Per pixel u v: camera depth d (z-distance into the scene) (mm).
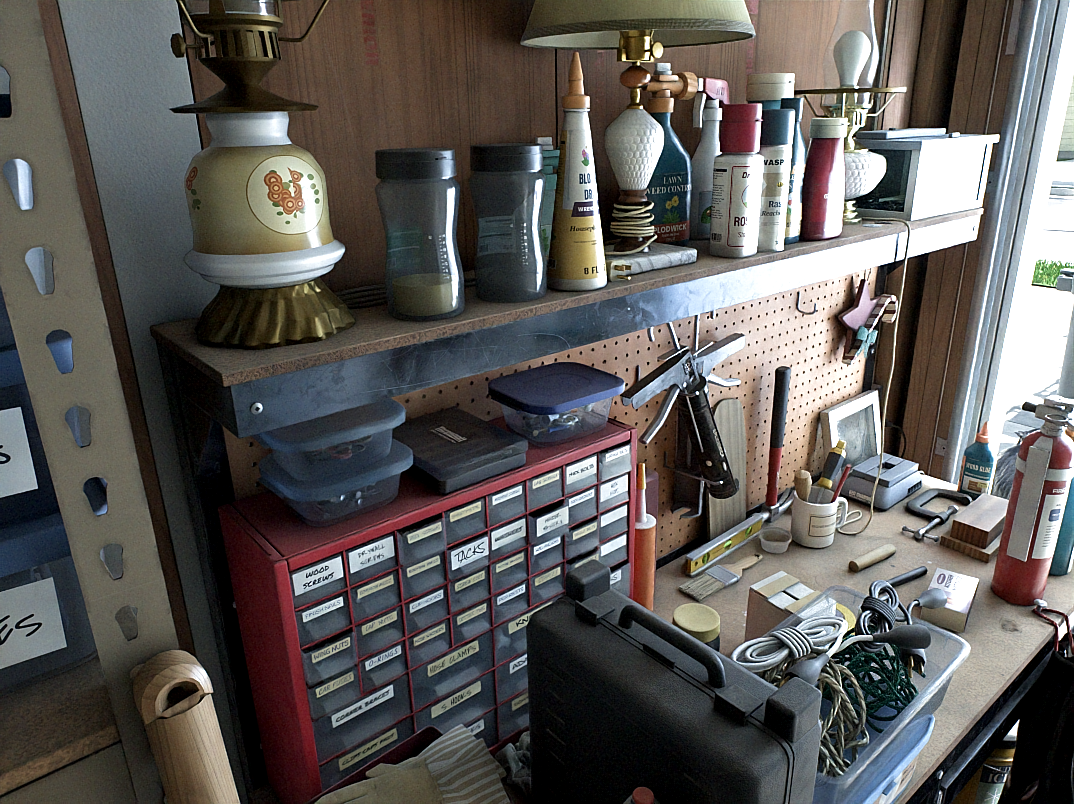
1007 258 1666
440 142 1007
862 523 1590
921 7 1670
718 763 652
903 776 938
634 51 964
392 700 936
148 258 819
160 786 454
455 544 955
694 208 1238
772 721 671
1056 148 1680
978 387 1776
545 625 822
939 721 1078
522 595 1009
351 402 742
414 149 780
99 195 776
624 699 731
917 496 1672
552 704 837
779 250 1145
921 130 1489
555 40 1065
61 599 541
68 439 374
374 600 866
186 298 854
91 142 760
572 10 869
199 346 733
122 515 399
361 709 864
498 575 964
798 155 1153
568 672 792
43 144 338
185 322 820
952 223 1488
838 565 1447
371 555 819
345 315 780
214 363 681
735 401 1469
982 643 1231
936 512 1626
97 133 761
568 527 1011
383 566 846
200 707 418
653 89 1109
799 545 1516
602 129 1180
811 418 1692
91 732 423
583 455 993
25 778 404
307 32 711
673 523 1454
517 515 947
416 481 911
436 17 960
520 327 854
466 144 1033
